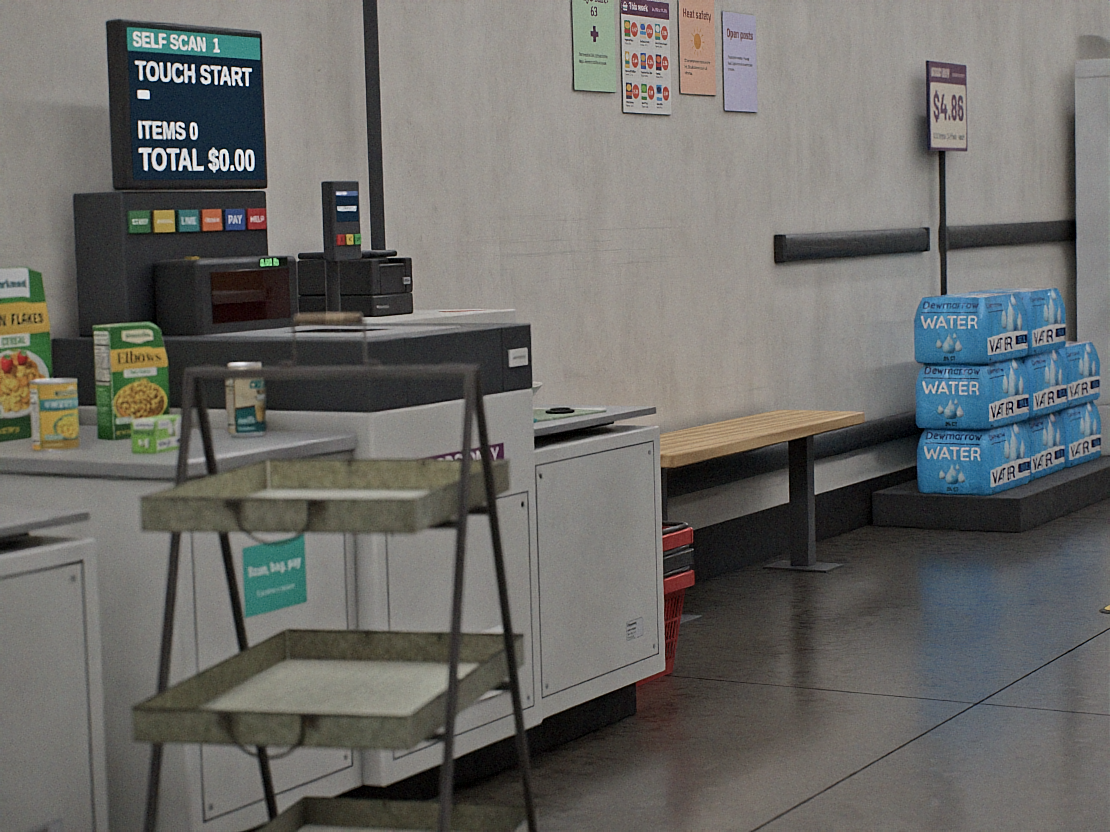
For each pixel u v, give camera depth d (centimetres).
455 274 526.3
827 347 710.1
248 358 385.8
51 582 312.5
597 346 584.5
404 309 469.8
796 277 689.1
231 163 428.1
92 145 419.9
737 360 655.2
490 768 422.9
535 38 555.0
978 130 822.3
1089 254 900.6
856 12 724.6
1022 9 860.7
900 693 483.4
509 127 545.5
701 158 633.0
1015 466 738.0
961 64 788.0
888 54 748.1
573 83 571.3
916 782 408.4
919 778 411.2
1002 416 729.3
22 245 404.8
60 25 412.0
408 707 295.2
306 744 274.4
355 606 377.9
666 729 455.9
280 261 424.3
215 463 308.1
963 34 807.3
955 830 376.3
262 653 321.5
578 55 572.2
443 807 279.0
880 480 748.6
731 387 652.1
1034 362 754.9
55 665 313.5
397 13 504.0
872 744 438.2
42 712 311.5
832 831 377.8
